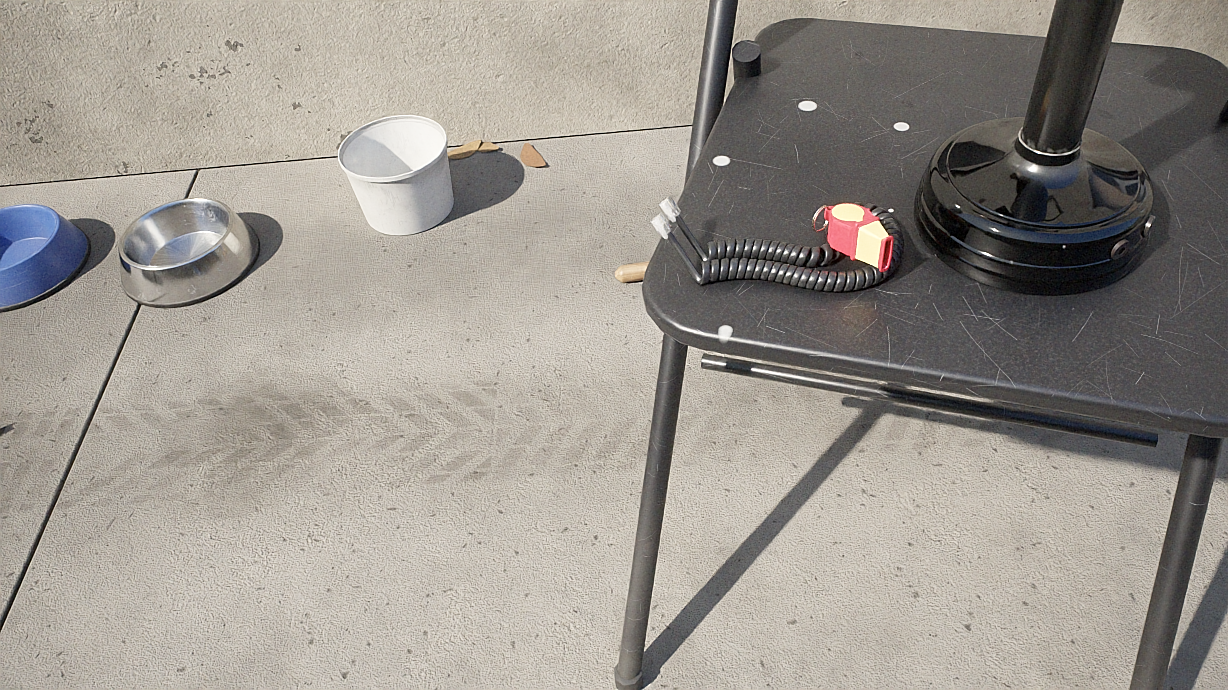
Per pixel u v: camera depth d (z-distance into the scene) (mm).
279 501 1067
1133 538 959
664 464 822
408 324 1247
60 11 1338
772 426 1089
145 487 1094
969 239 564
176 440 1139
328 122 1482
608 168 1450
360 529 1033
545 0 1359
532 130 1508
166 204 1374
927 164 656
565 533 1011
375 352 1216
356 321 1258
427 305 1270
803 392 1120
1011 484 1013
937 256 590
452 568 992
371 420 1139
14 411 1191
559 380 1161
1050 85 529
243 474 1096
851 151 673
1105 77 713
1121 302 554
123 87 1425
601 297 1256
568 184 1430
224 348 1241
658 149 1475
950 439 1059
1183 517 710
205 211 1384
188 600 988
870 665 889
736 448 1072
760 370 873
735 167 670
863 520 996
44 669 946
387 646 937
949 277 579
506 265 1314
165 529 1052
